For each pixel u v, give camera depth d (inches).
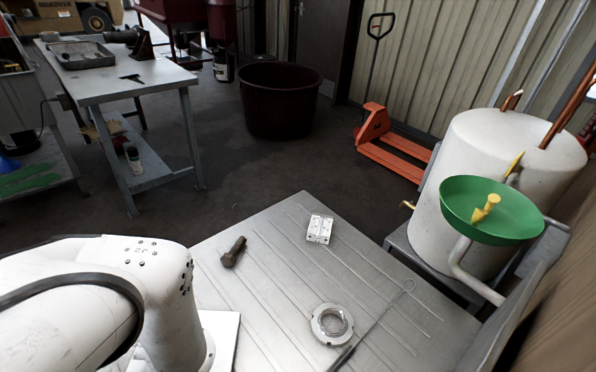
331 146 121.45
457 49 109.20
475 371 15.43
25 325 8.23
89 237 15.77
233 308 26.81
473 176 36.78
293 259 31.67
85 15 211.68
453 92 115.72
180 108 140.03
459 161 43.13
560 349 13.29
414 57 122.08
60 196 87.72
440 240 49.81
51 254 13.79
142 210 85.43
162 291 14.72
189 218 84.18
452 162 44.42
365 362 24.06
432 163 52.54
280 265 30.95
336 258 32.16
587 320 12.76
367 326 26.43
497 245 30.28
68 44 80.34
